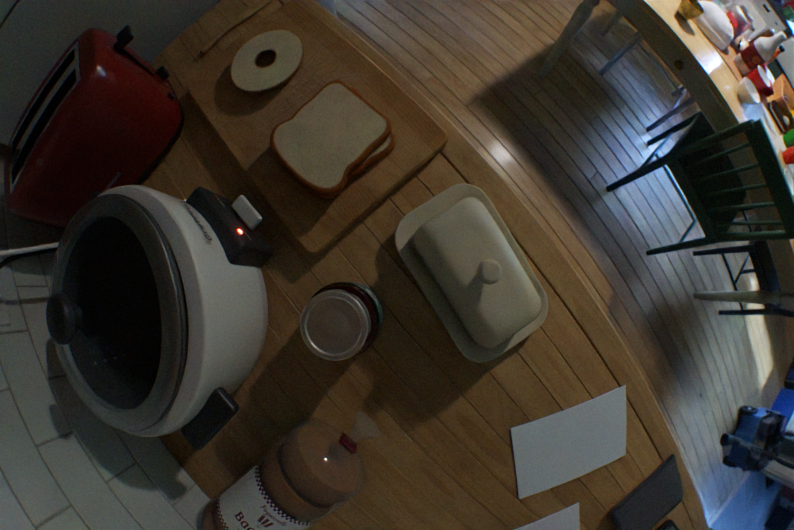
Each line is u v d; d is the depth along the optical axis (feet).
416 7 4.421
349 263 1.222
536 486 1.163
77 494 0.543
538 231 1.226
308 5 1.285
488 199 1.179
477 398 1.194
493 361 1.201
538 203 4.249
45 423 0.603
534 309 1.018
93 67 0.636
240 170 1.240
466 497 1.170
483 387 1.196
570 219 4.237
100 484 0.680
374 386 1.197
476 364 1.201
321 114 1.096
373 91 1.188
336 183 1.082
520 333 1.164
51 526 0.330
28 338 0.722
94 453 0.757
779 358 4.074
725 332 4.136
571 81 4.354
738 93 1.807
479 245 1.022
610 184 4.158
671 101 4.359
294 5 1.217
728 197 2.753
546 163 4.277
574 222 4.235
